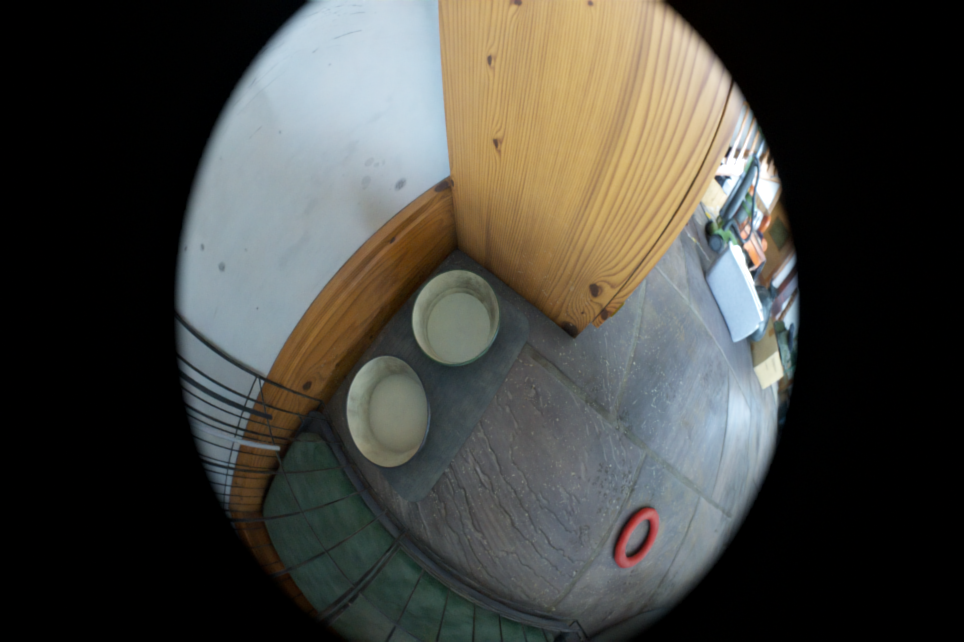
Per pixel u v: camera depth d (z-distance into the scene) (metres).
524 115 0.178
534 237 0.310
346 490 0.199
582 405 0.344
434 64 0.177
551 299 0.381
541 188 0.239
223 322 0.070
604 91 0.101
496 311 0.366
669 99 0.057
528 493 0.273
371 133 0.186
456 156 0.296
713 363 0.350
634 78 0.070
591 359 0.387
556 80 0.123
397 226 0.315
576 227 0.241
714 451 0.207
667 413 0.312
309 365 0.246
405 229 0.335
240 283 0.094
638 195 0.149
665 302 0.460
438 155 0.315
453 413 0.336
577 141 0.161
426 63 0.167
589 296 0.301
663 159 0.102
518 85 0.151
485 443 0.317
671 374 0.356
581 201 0.210
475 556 0.211
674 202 0.117
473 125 0.230
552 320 0.423
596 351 0.395
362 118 0.160
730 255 0.334
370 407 0.321
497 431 0.327
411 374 0.335
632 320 0.429
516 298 0.451
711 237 0.653
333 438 0.261
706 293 0.496
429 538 0.224
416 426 0.314
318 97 0.089
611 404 0.340
